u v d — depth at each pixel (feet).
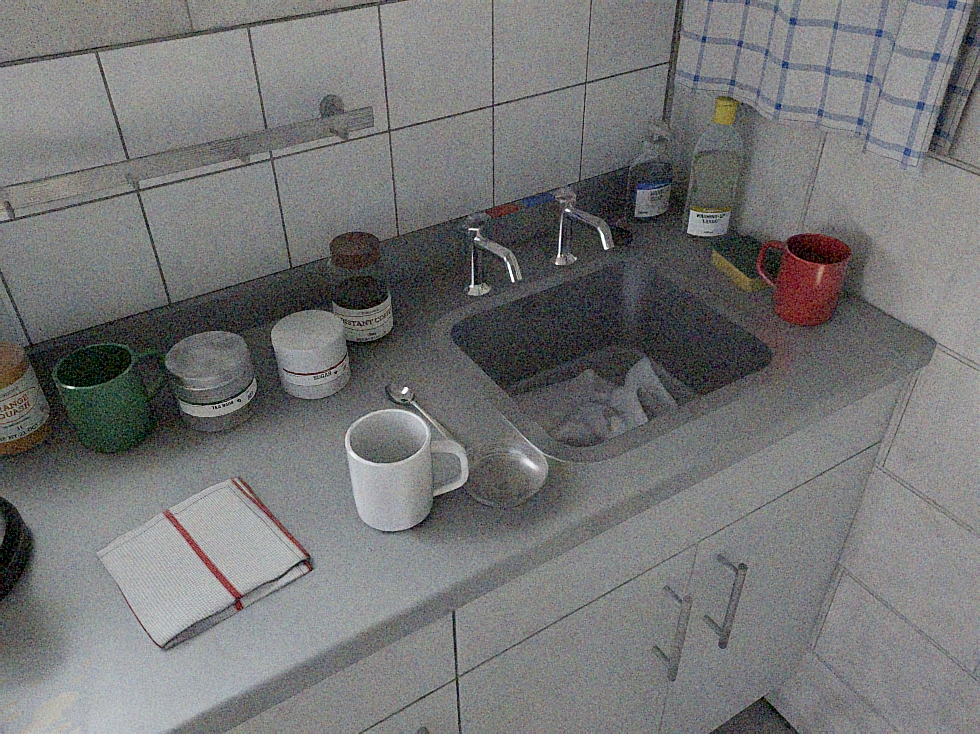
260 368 3.449
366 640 2.477
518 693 3.310
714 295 3.830
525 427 3.138
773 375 3.366
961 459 3.652
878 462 4.041
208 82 3.081
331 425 3.167
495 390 3.311
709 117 4.218
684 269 4.021
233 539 2.696
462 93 3.673
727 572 3.789
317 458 3.027
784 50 3.336
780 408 3.215
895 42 2.967
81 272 3.193
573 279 3.961
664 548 3.341
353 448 2.712
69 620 2.503
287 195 3.478
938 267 3.440
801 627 4.713
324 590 2.571
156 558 2.614
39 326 3.215
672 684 4.128
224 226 3.401
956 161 3.234
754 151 4.045
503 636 3.022
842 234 3.777
